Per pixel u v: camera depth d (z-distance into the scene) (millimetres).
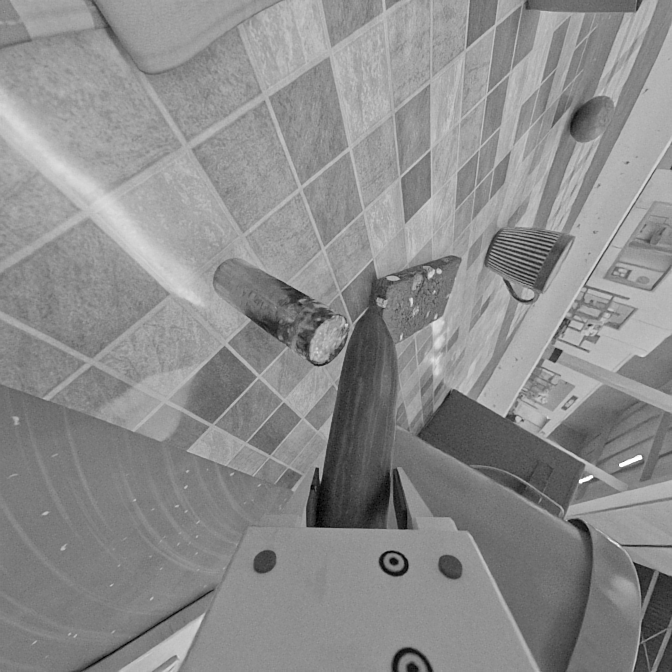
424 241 292
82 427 134
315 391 266
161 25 86
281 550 86
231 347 175
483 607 70
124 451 154
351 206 196
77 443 135
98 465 147
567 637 234
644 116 863
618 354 9148
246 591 74
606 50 447
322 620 67
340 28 139
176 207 121
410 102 193
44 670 180
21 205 91
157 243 122
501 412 1254
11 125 84
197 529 230
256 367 197
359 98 163
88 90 91
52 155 91
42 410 120
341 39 141
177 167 116
